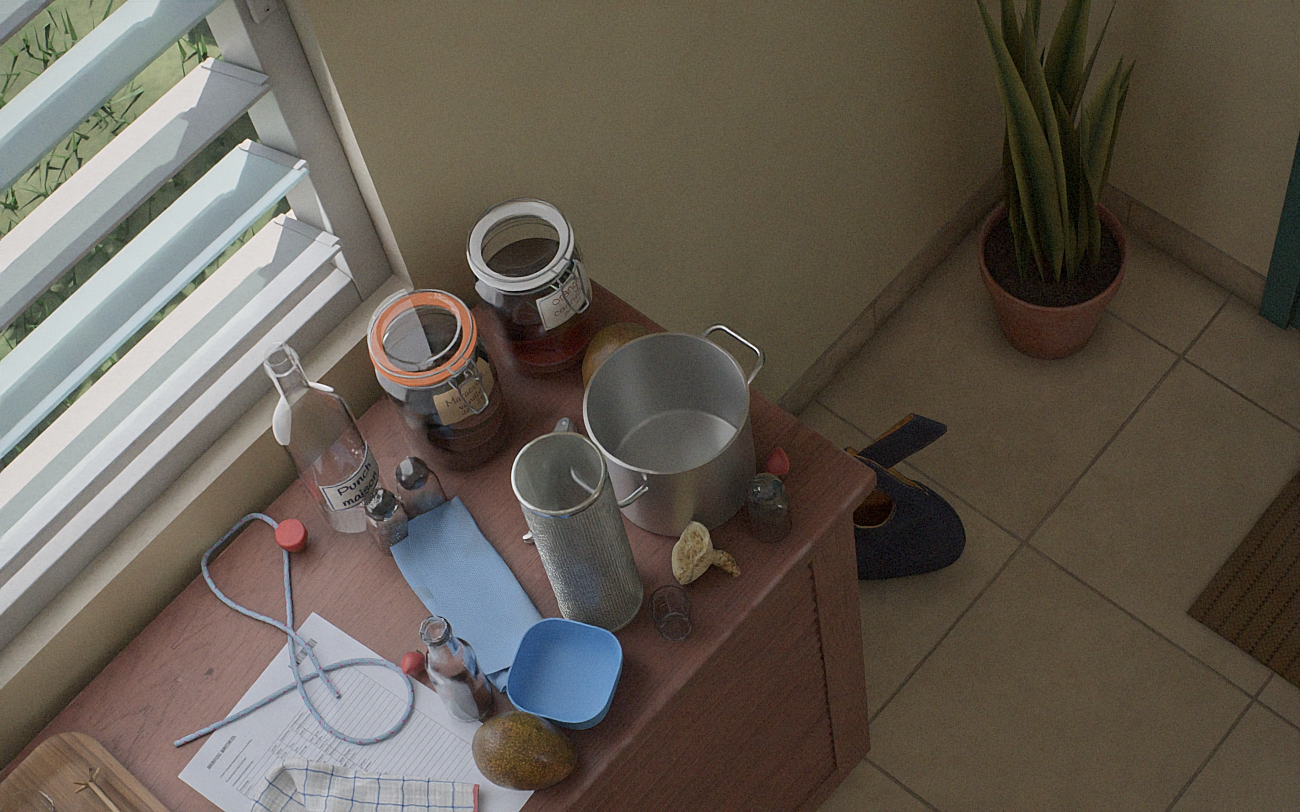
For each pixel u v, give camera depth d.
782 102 2.454
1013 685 2.770
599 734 1.864
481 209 2.077
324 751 1.887
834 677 2.321
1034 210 2.752
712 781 2.204
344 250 1.985
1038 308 2.850
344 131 1.855
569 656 1.901
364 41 1.779
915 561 2.810
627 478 1.872
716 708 2.079
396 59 1.829
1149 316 3.047
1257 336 3.005
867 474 1.969
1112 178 3.065
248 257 1.992
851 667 2.352
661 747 2.012
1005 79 2.536
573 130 2.128
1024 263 2.872
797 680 2.230
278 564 1.997
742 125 2.408
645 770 2.024
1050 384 3.007
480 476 2.021
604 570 1.951
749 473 1.940
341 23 1.741
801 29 2.388
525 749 1.786
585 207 2.235
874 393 3.036
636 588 1.895
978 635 2.815
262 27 1.710
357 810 1.838
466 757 1.867
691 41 2.211
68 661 1.946
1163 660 2.760
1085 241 2.833
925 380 3.037
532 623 1.909
